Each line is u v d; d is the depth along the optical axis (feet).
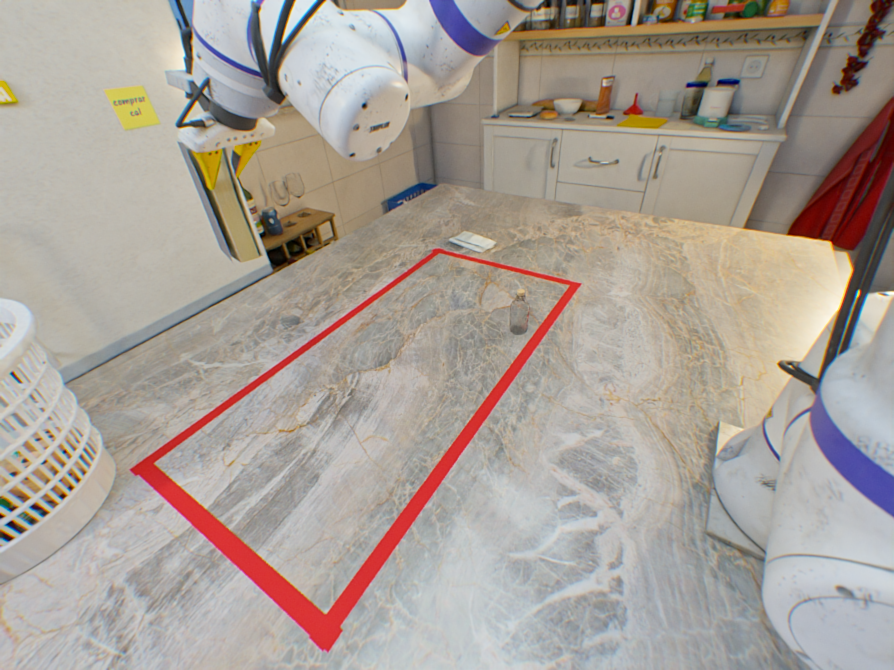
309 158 6.592
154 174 2.990
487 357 2.561
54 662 1.404
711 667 1.305
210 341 2.841
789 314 2.769
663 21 5.670
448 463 1.951
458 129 8.821
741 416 2.096
